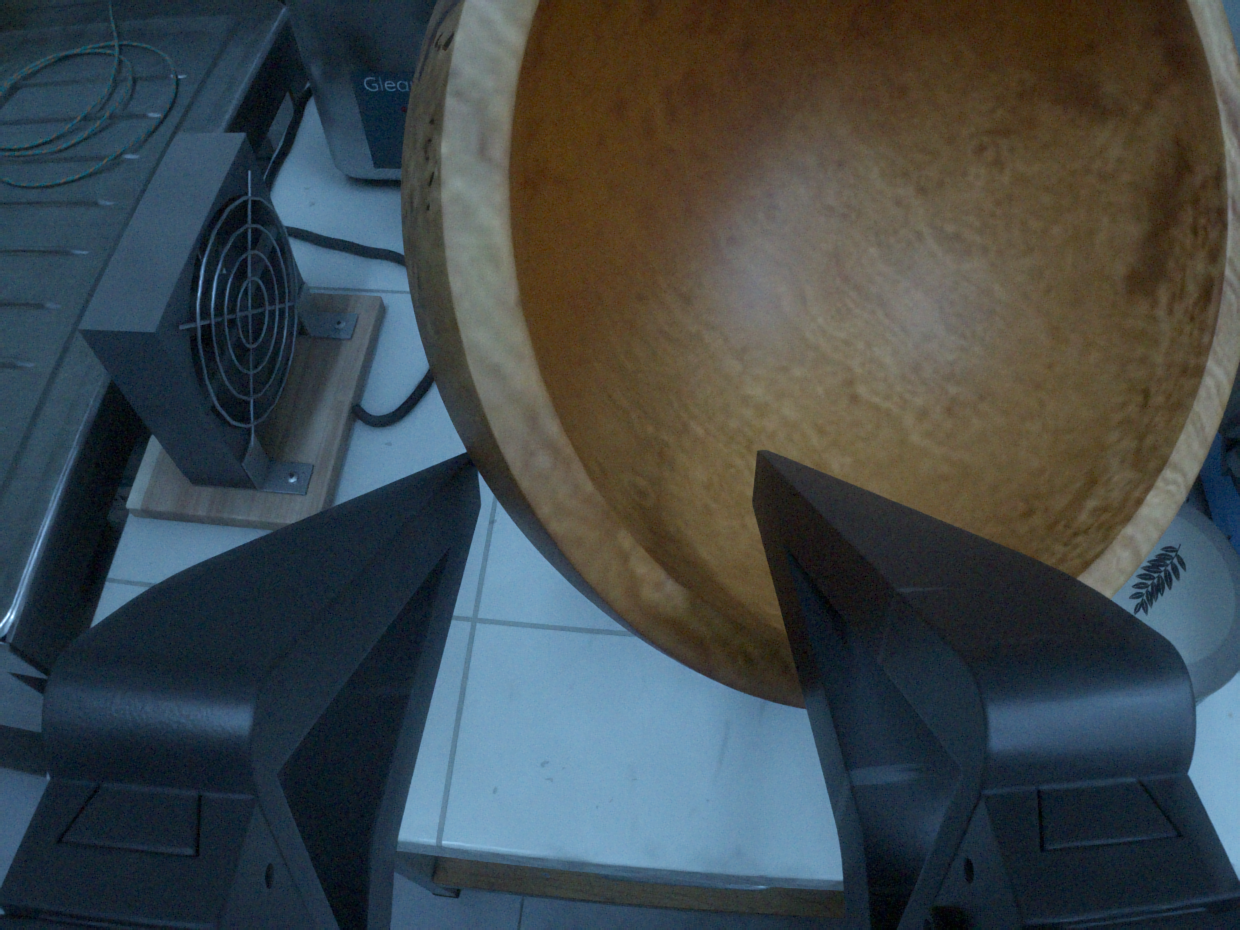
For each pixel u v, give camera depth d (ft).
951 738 0.256
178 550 1.542
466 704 1.418
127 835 0.223
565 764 1.374
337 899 0.330
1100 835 0.225
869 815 0.341
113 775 0.234
